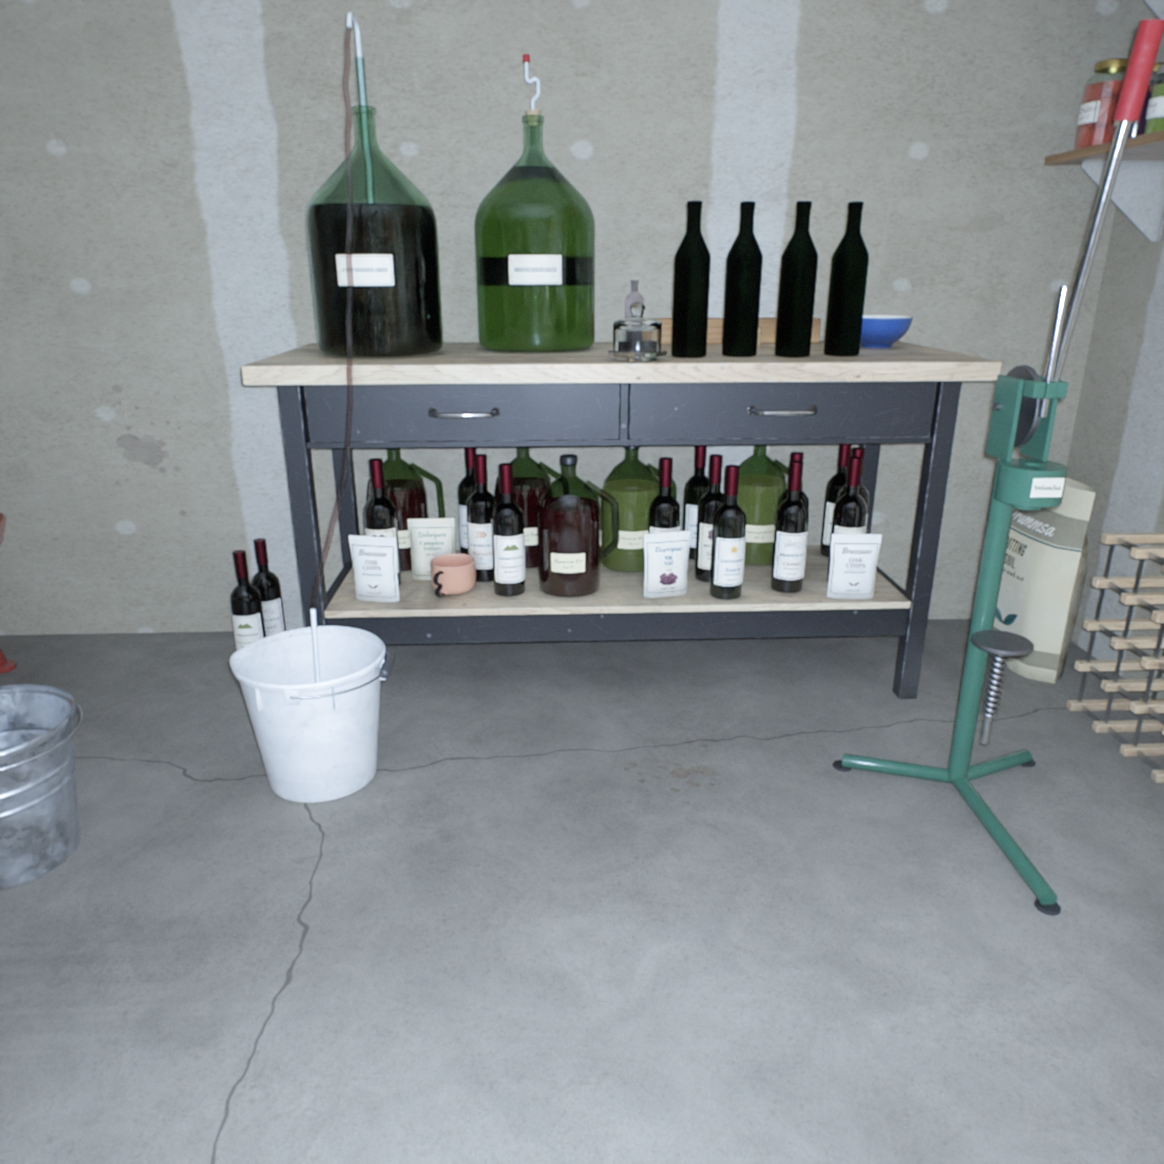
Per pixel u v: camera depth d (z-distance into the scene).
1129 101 1.235
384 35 2.001
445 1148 1.021
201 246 2.134
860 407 1.838
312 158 2.080
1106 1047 1.152
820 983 1.256
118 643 2.395
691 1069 1.121
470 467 2.215
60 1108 1.070
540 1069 1.121
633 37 2.023
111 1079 1.108
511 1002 1.224
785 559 2.019
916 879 1.469
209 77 2.014
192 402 2.258
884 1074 1.114
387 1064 1.129
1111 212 2.197
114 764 1.811
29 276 2.141
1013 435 1.426
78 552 2.379
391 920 1.378
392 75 2.028
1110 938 1.339
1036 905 1.401
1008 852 1.495
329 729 1.619
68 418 2.258
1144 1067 1.123
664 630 2.004
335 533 2.392
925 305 2.254
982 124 2.116
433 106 2.053
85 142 2.048
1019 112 2.111
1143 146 1.744
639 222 2.158
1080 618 2.363
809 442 1.873
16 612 2.429
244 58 2.004
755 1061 1.132
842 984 1.254
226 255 2.143
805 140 2.112
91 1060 1.135
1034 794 1.705
